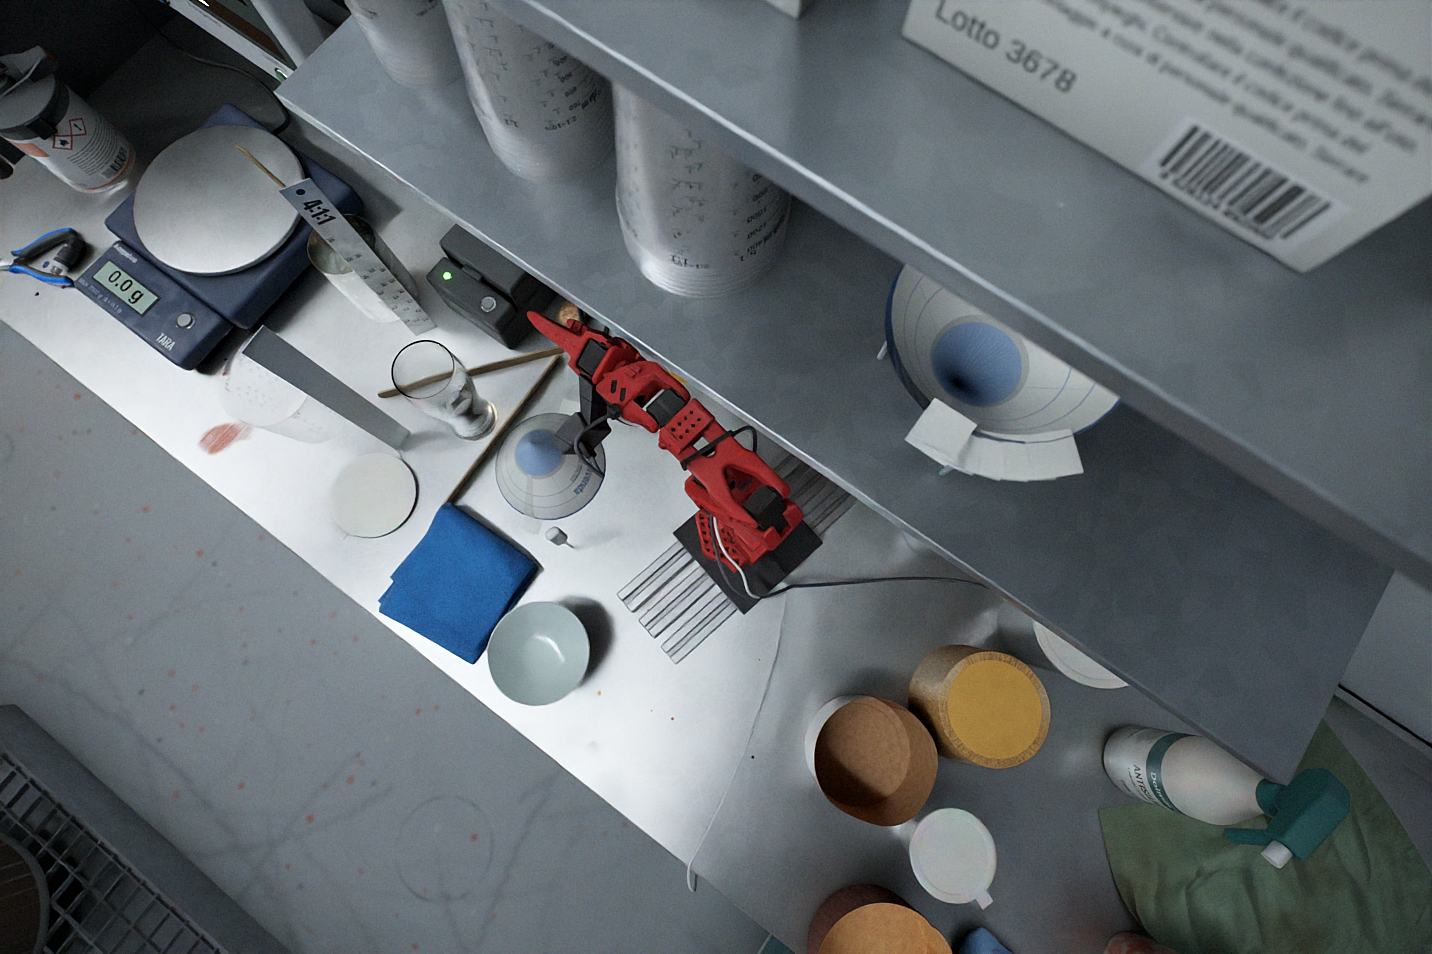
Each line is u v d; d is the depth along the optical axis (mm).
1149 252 248
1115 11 215
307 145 1055
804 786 853
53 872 1546
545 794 1689
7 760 1587
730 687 879
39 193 1035
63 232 1006
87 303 996
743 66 266
